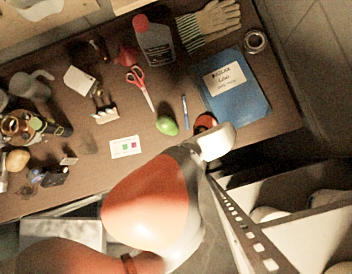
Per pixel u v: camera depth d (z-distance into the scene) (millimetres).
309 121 750
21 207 835
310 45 620
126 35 852
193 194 313
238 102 745
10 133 787
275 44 804
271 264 278
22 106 884
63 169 796
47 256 242
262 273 184
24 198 838
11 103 849
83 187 808
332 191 539
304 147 842
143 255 333
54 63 884
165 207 266
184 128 778
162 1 780
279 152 1108
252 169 1014
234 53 766
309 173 612
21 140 793
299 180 614
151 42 656
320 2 534
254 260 209
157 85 811
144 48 684
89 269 255
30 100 881
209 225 1583
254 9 789
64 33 802
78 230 857
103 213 280
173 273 1582
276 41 791
